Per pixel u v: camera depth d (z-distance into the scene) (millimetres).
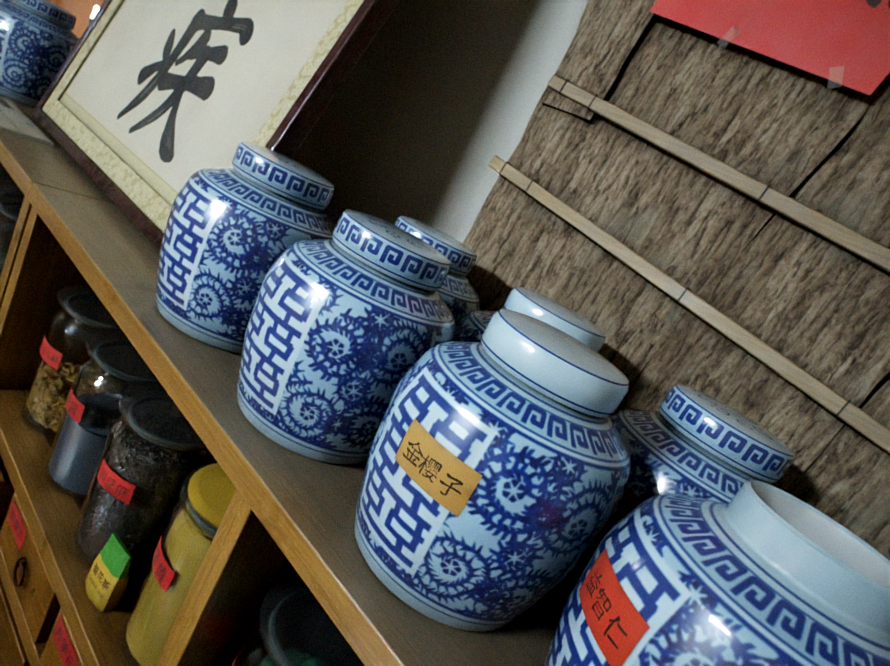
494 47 896
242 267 563
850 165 575
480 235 808
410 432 377
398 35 1023
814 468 556
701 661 265
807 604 273
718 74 663
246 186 574
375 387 470
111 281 632
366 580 399
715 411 460
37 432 835
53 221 736
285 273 474
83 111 1015
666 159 681
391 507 384
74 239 692
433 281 497
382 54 1043
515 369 375
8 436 802
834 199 577
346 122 1086
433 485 362
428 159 957
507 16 886
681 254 654
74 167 949
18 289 823
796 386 561
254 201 563
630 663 288
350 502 473
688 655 269
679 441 464
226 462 473
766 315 594
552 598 487
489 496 349
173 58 913
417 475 369
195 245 562
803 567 280
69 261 849
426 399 379
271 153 601
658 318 658
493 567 363
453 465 354
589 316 706
